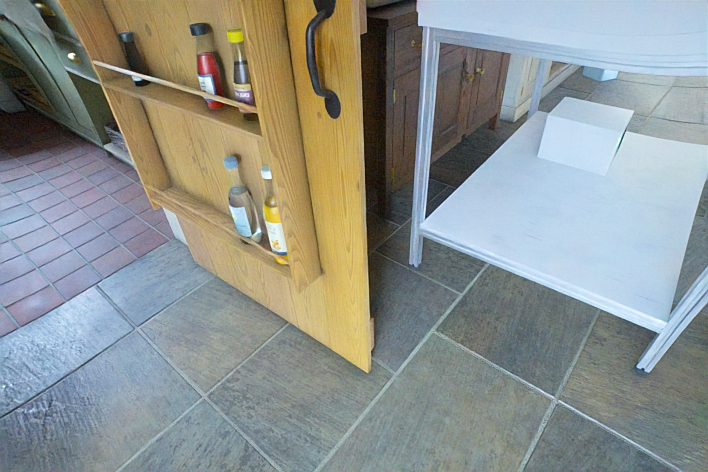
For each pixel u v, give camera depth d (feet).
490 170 5.622
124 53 3.656
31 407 4.036
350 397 3.978
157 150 4.277
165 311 4.924
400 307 4.812
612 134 5.069
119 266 5.583
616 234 4.492
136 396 4.071
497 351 4.304
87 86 7.285
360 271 3.221
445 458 3.511
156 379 4.216
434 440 3.633
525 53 3.098
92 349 4.530
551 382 4.005
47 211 6.711
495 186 5.316
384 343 4.436
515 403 3.861
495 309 4.734
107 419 3.890
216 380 4.183
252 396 4.030
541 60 6.488
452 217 4.853
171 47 3.149
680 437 3.570
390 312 4.760
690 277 4.978
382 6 4.852
